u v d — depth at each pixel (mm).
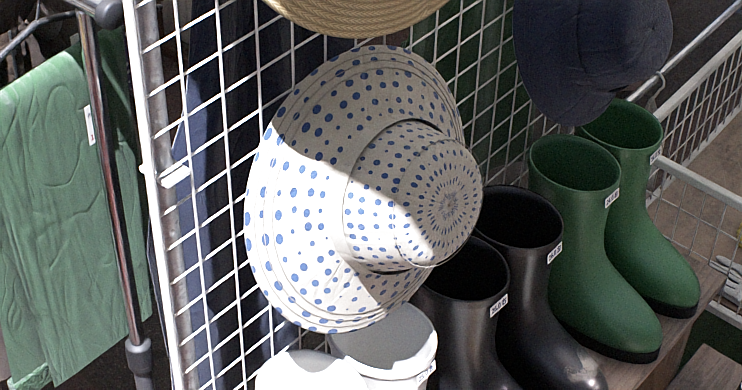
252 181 1231
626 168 1725
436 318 1533
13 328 1605
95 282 1656
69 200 1536
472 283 1610
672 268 1803
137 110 1100
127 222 1651
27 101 1397
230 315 1609
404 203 1222
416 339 1499
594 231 1697
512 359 1689
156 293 1486
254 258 1250
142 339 1644
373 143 1260
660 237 1826
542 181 1658
